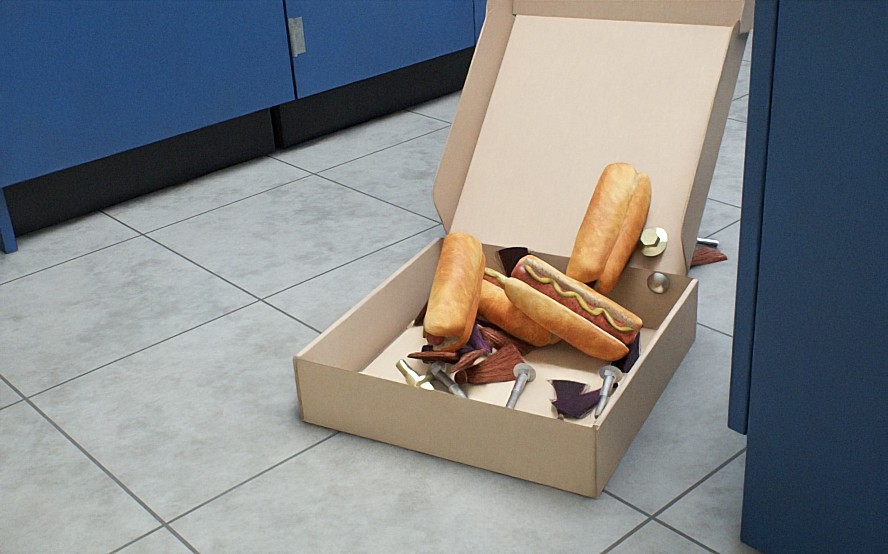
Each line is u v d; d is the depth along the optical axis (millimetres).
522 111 1342
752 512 896
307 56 1768
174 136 1730
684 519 948
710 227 1477
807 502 848
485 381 1158
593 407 1107
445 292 1169
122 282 1446
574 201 1273
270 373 1212
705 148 1170
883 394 763
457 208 1331
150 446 1101
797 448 837
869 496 802
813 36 710
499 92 1364
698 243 1423
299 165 1799
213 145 1782
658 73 1287
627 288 1232
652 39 1306
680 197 1224
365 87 1956
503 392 1143
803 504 852
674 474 1004
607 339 1146
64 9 1484
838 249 750
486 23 1323
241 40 1679
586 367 1176
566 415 1097
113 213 1665
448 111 2000
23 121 1491
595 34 1339
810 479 838
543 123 1324
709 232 1463
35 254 1546
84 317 1363
